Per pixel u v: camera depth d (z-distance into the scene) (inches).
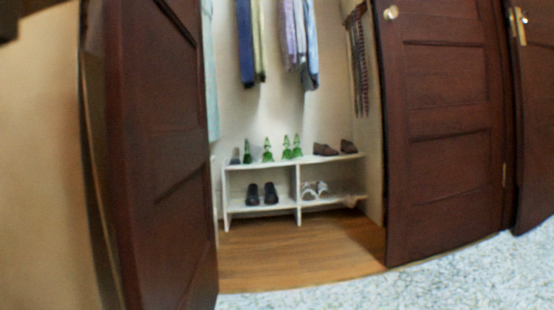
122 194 17.36
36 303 22.67
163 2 27.01
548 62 35.63
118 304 24.96
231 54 92.49
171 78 30.13
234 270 56.98
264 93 91.70
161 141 24.37
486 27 43.21
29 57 22.28
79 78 22.03
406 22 45.36
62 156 21.98
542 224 35.98
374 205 71.09
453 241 44.68
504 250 36.29
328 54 89.64
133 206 17.77
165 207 25.62
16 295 22.97
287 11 70.18
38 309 22.67
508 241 38.29
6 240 22.90
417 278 40.70
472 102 44.47
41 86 22.14
